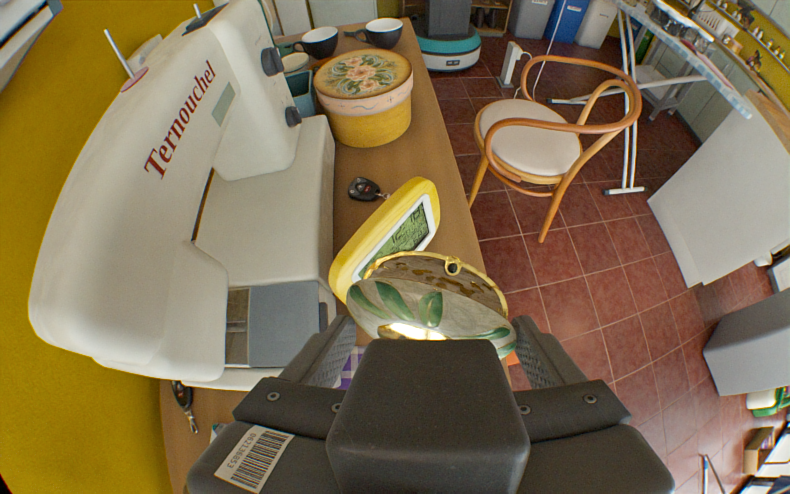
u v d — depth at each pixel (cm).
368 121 41.6
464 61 175.2
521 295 111.9
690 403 82.7
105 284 7.4
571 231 126.6
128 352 8.2
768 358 52.5
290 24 146.0
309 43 55.5
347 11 152.7
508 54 161.3
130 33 23.6
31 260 10.2
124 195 9.2
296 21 145.4
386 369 5.2
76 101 16.2
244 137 27.6
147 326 9.7
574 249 122.3
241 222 31.1
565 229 127.0
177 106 13.2
